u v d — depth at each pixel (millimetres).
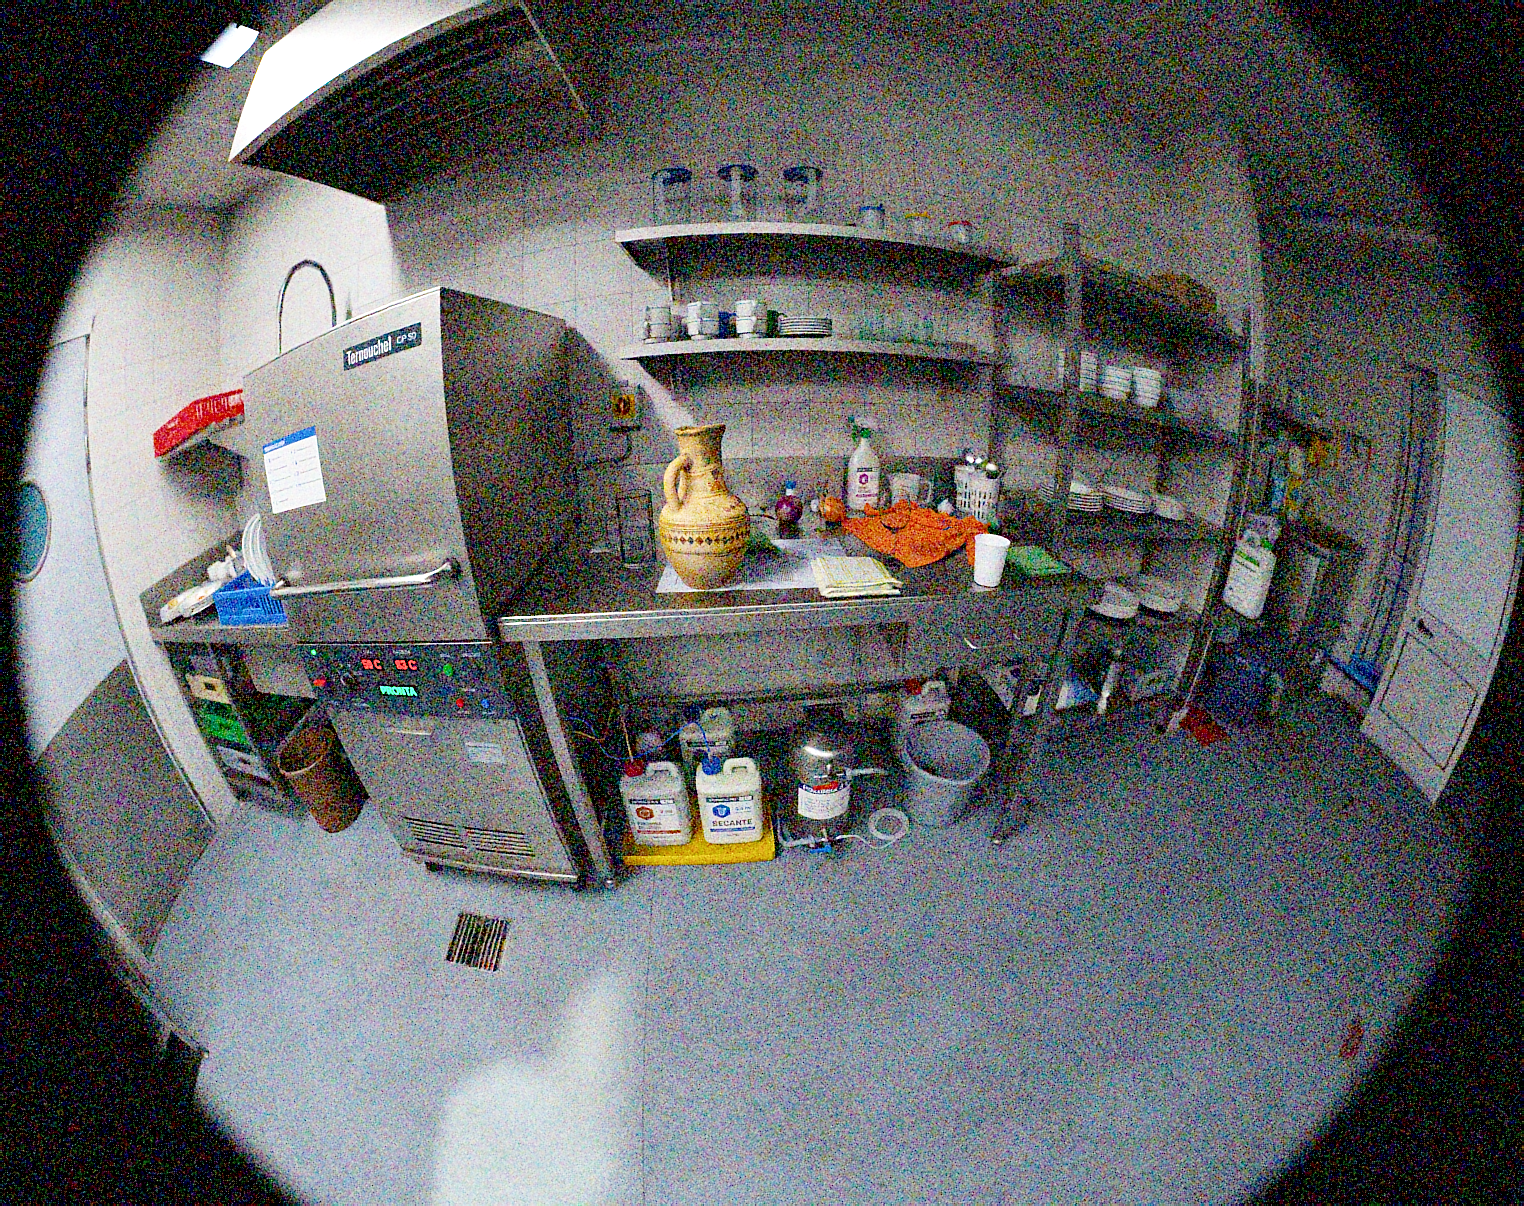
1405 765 780
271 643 808
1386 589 1152
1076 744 1718
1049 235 1279
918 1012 883
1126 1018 699
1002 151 1147
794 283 1324
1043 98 1032
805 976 1008
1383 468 1060
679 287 1297
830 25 922
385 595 775
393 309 580
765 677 1839
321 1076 386
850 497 1500
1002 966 959
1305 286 1265
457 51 674
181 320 649
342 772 1246
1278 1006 450
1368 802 829
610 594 979
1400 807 655
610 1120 611
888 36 943
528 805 1024
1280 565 1560
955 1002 892
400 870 1135
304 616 764
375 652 821
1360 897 518
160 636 718
